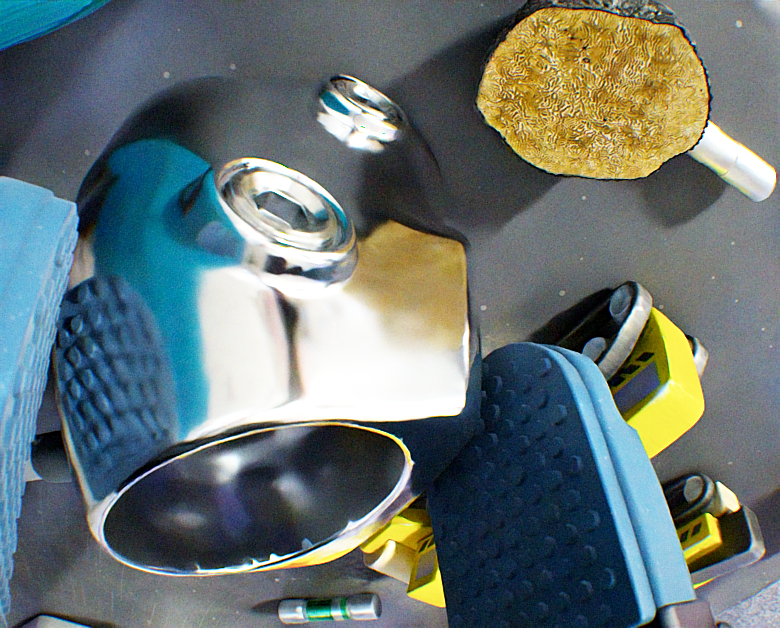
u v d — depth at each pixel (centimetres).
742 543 19.2
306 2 14.0
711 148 14.1
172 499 9.8
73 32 14.4
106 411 6.7
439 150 16.1
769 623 137.0
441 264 10.3
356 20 14.2
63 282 7.0
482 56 14.5
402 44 14.5
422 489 9.5
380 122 13.1
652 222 16.8
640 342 17.1
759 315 18.4
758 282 17.7
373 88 14.6
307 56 14.8
